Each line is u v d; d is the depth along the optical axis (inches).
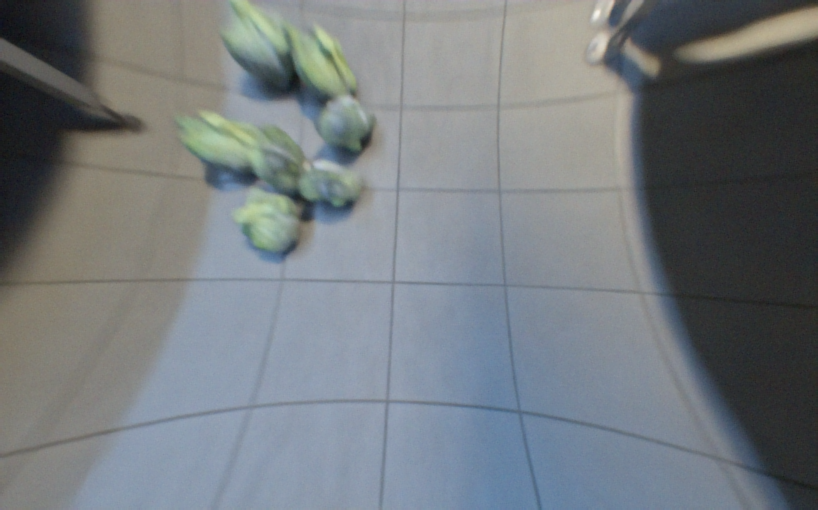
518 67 22.56
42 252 18.94
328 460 15.89
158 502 15.90
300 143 21.21
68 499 16.14
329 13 23.72
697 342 17.44
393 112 21.81
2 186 19.89
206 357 17.25
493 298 17.96
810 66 21.39
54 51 22.09
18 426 16.88
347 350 17.18
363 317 17.69
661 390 16.81
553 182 20.13
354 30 23.46
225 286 18.30
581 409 16.46
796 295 18.13
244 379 16.90
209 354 17.29
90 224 19.37
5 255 18.90
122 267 18.68
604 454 16.07
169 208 19.69
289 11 23.67
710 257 18.64
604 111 21.42
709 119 20.91
